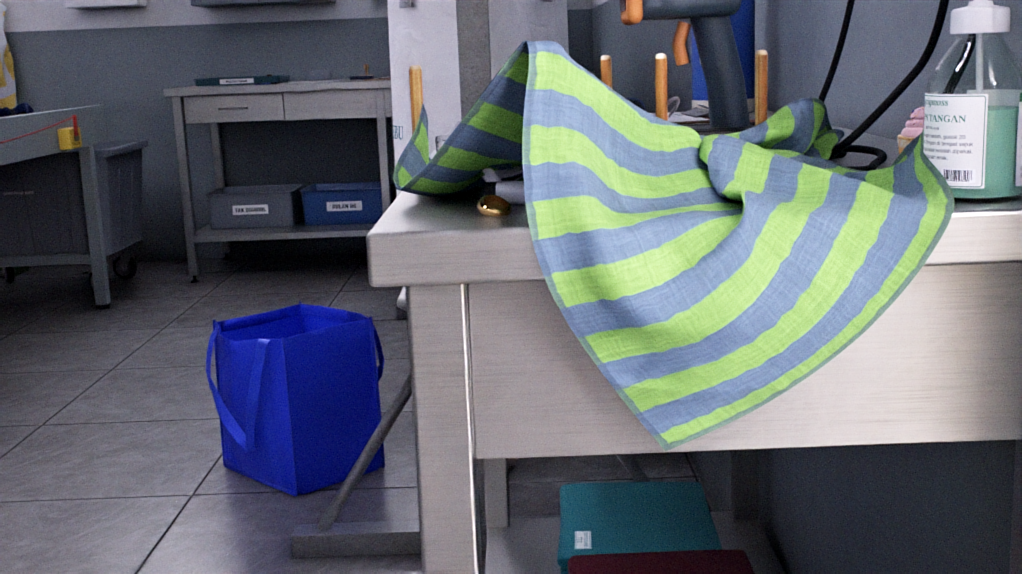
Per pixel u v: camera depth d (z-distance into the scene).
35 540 2.545
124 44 5.906
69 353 4.203
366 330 2.830
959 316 0.773
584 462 2.890
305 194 5.582
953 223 0.721
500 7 2.377
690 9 0.996
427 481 0.787
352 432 2.823
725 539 1.884
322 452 2.765
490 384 0.783
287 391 2.670
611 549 1.674
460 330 0.766
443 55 2.405
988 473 1.027
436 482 0.787
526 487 2.740
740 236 0.700
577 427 0.789
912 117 0.883
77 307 5.005
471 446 0.783
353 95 5.294
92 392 3.687
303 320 3.046
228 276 5.593
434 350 0.769
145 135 5.998
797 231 0.716
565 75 0.733
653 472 2.804
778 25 1.773
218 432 3.238
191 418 3.376
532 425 0.789
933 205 0.726
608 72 1.052
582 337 0.741
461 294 0.761
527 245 0.724
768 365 0.731
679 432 0.769
